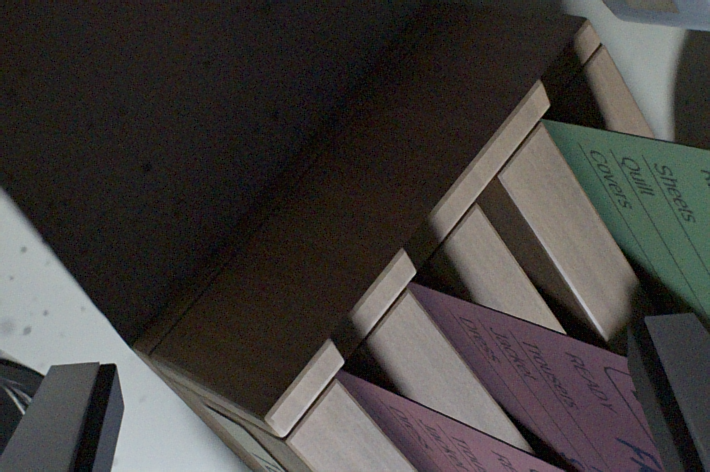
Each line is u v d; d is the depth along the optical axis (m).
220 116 0.310
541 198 0.303
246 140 0.316
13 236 0.285
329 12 0.323
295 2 0.316
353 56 0.330
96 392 0.156
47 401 0.154
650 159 0.288
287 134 0.323
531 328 0.266
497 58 0.308
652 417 0.150
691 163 0.278
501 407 0.320
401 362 0.287
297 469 0.288
